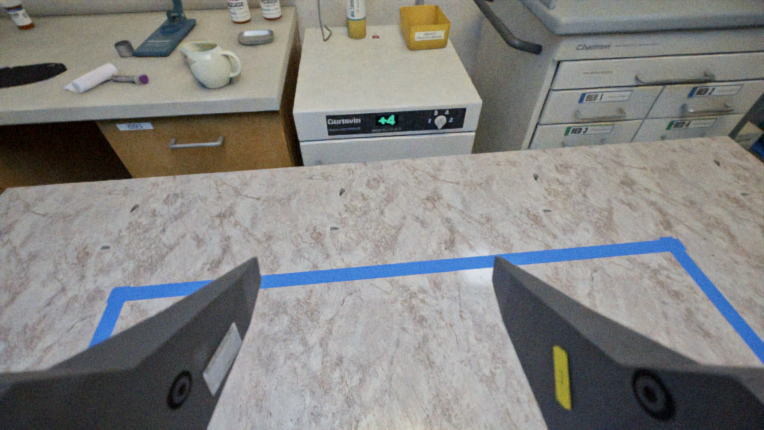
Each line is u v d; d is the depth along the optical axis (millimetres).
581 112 971
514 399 429
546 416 96
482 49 1325
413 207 644
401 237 598
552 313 90
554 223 615
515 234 600
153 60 973
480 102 920
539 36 921
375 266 559
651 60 878
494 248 580
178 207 650
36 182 1125
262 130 926
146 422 74
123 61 970
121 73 923
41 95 852
